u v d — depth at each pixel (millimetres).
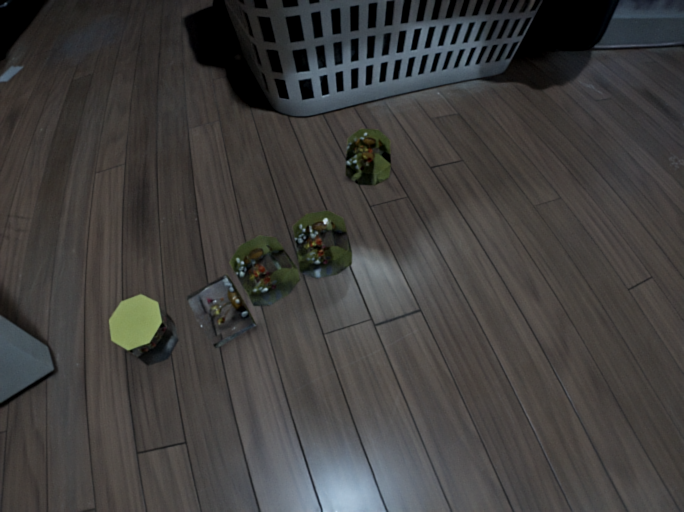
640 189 555
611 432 347
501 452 346
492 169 571
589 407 366
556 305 439
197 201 537
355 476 339
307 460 348
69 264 476
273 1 440
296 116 644
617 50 860
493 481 330
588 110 678
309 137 612
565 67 776
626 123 661
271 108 659
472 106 665
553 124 644
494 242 494
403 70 628
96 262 478
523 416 366
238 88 701
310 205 530
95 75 774
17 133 663
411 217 517
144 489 323
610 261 474
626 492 310
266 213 523
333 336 423
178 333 423
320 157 584
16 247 493
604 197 542
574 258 478
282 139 610
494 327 426
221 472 338
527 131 628
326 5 467
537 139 617
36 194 556
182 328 427
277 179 559
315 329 428
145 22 935
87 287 456
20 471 321
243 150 596
